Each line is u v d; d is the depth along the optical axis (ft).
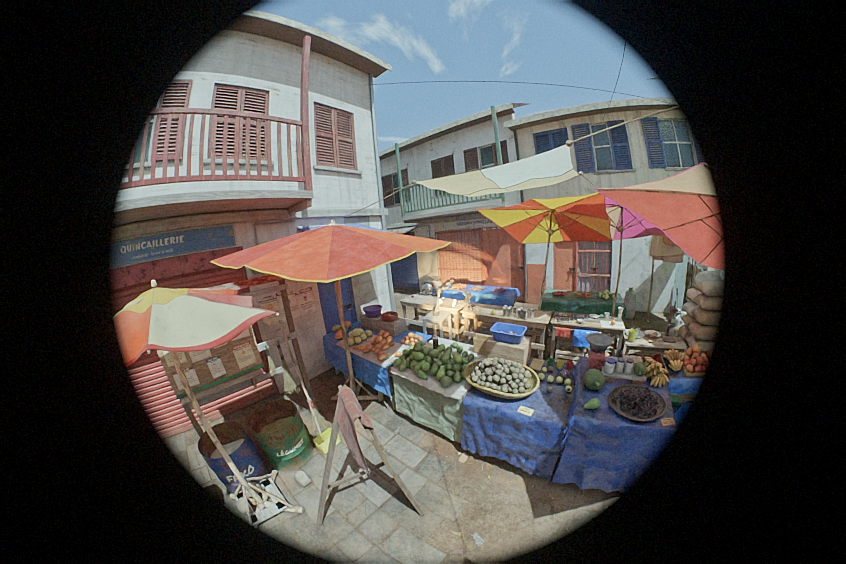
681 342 6.598
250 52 7.623
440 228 24.986
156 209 4.948
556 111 14.335
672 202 3.993
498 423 5.586
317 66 10.791
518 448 5.166
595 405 4.223
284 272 4.820
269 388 9.967
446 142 22.482
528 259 19.630
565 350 10.773
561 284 18.229
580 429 4.089
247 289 9.330
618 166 13.628
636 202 4.753
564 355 10.376
